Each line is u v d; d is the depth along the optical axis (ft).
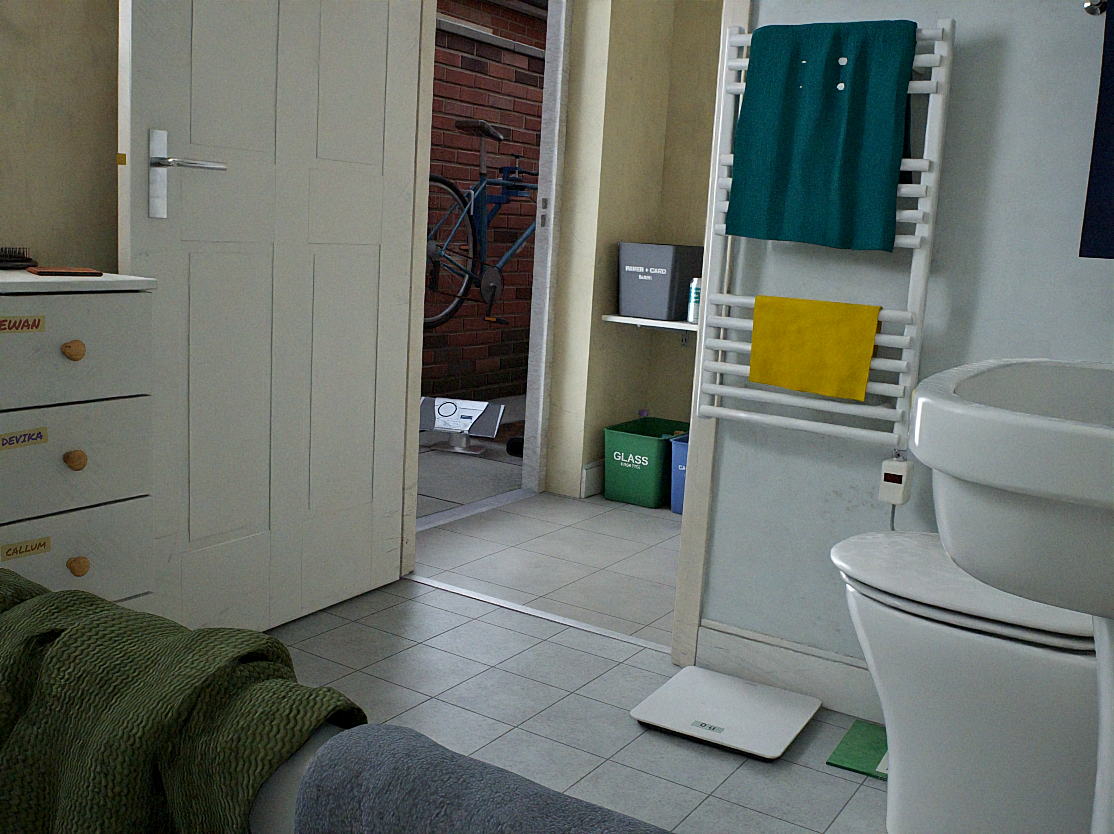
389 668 7.393
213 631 2.829
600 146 11.750
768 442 7.223
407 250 8.603
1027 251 6.216
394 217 8.408
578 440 12.341
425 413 14.534
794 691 7.269
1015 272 6.265
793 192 6.608
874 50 6.255
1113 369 3.653
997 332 6.359
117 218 6.888
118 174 6.343
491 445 15.034
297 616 8.085
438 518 11.151
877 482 6.855
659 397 13.368
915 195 6.254
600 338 12.307
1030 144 6.138
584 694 7.174
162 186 6.484
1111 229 5.723
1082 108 5.969
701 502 7.476
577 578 9.561
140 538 6.183
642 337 13.156
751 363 6.859
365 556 8.685
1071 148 6.025
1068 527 2.386
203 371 6.986
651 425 13.266
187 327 6.836
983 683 4.886
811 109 6.441
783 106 6.547
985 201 6.309
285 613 7.968
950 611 4.919
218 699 2.576
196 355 6.918
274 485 7.688
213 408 7.103
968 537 2.601
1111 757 2.909
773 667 7.333
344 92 7.737
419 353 9.137
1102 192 5.735
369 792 2.270
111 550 6.026
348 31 7.680
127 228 6.357
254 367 7.368
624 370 12.893
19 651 2.797
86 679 2.706
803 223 6.561
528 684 7.277
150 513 6.218
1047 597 2.501
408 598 8.789
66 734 2.673
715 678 7.366
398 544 9.040
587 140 11.828
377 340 8.446
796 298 6.732
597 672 7.546
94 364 5.769
